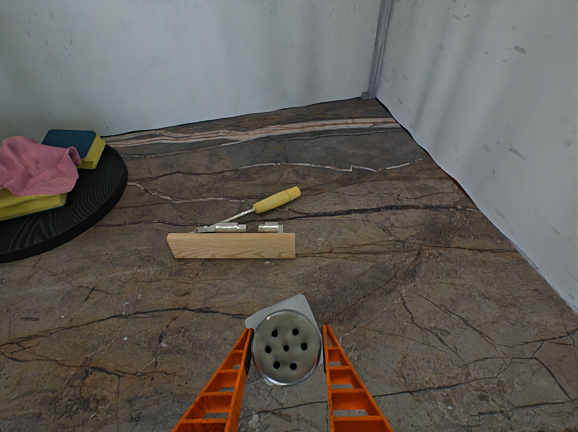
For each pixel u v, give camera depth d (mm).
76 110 840
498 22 534
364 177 743
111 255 608
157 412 424
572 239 489
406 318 503
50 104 809
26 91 777
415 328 491
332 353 174
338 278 557
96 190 731
